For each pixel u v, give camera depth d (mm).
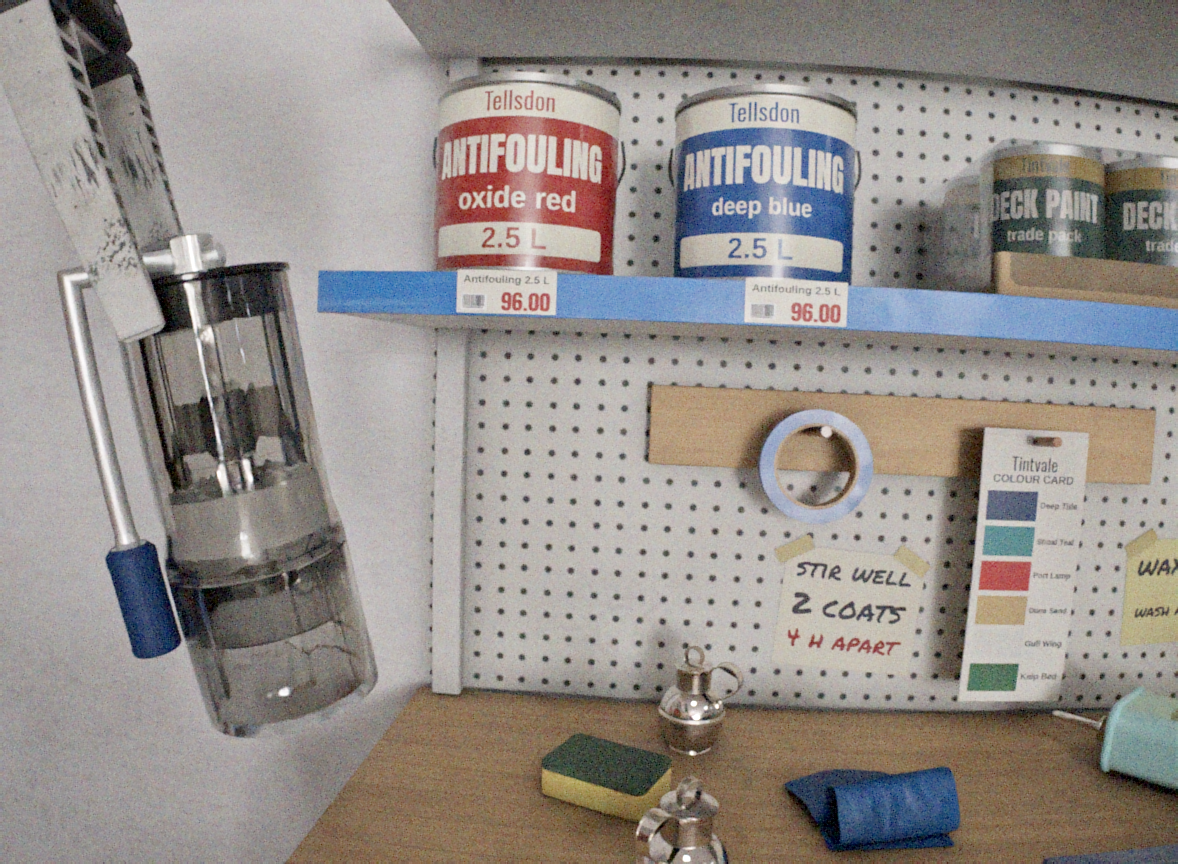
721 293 552
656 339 835
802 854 574
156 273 280
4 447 910
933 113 796
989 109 791
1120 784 655
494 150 601
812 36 705
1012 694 769
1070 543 754
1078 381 805
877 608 838
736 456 818
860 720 819
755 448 816
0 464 912
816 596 842
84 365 269
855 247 813
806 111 598
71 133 226
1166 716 646
